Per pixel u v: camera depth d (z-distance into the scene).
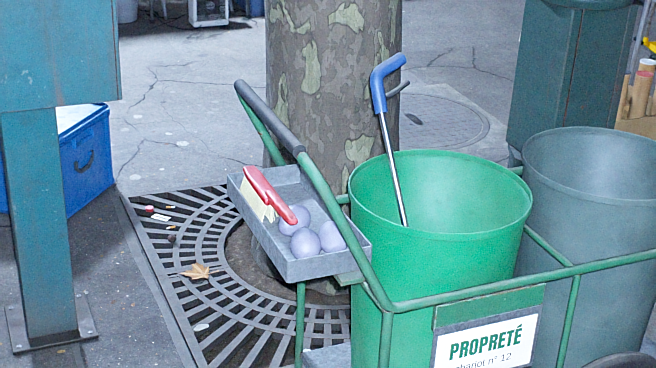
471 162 2.162
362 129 2.773
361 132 2.775
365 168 2.108
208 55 4.910
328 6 2.592
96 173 3.432
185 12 5.583
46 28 2.215
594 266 1.959
